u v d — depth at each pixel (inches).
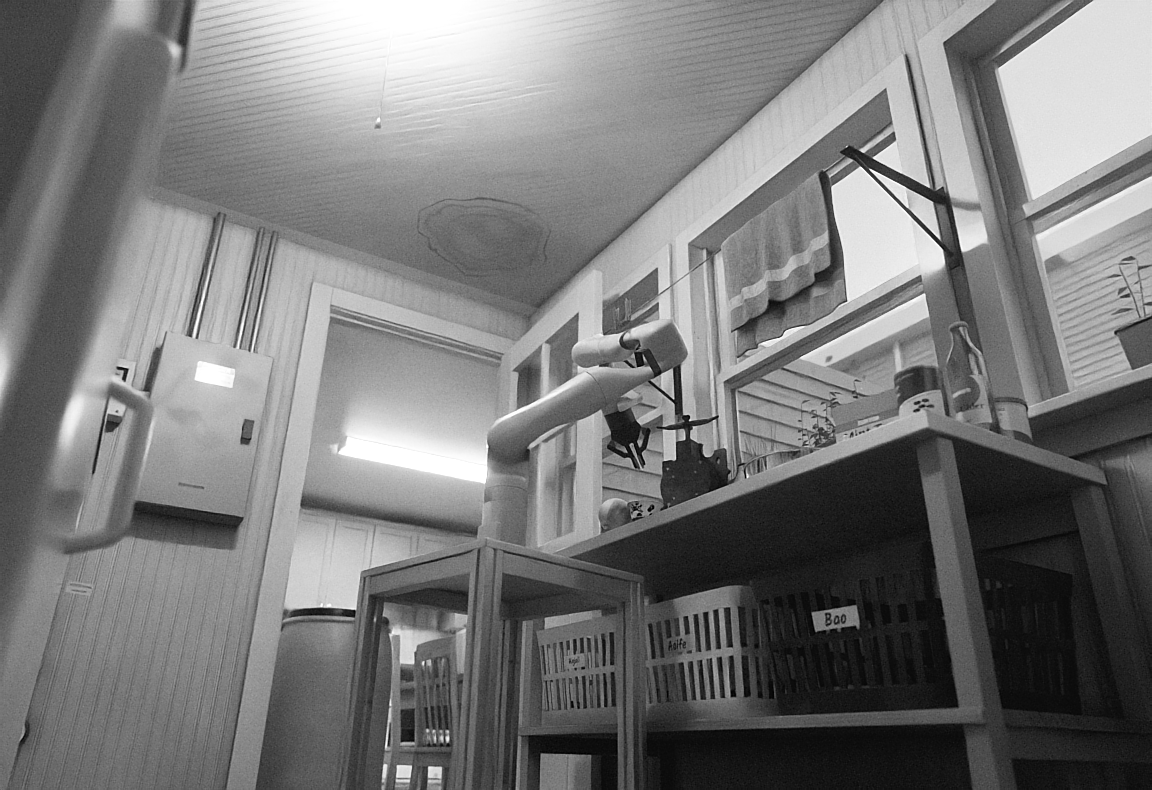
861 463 51.60
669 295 106.33
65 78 12.37
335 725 120.73
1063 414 56.41
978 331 66.03
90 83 13.06
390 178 112.21
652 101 98.05
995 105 74.16
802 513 62.06
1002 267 66.28
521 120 101.46
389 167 110.12
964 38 75.10
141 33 17.91
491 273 133.50
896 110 78.69
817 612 51.76
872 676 47.75
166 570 101.74
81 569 97.08
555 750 80.20
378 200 116.70
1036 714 42.80
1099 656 52.85
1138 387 52.22
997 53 75.24
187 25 25.29
